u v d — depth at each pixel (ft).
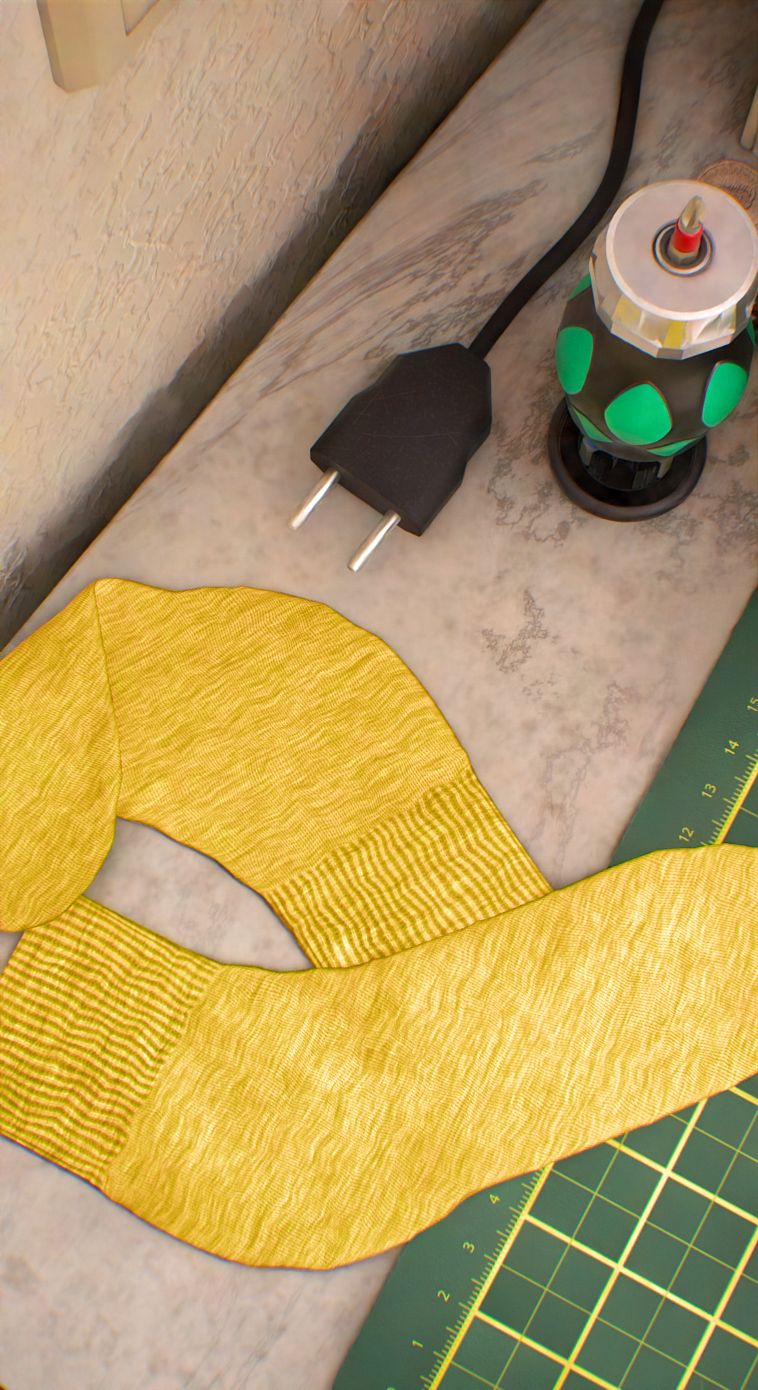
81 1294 1.984
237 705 2.106
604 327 1.894
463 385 2.137
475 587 2.146
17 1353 1.971
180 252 2.063
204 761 2.093
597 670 2.127
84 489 2.231
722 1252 1.991
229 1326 1.979
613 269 1.799
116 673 2.113
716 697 2.113
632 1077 2.019
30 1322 1.978
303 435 2.181
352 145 2.274
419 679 2.123
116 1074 2.021
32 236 1.783
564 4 2.297
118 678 2.112
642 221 1.809
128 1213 2.001
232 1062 2.026
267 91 2.004
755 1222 1.997
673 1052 2.025
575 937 2.049
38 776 2.071
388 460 2.122
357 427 2.130
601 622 2.139
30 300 1.853
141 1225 1.999
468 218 2.238
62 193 1.781
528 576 2.149
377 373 2.197
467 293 2.219
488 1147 2.002
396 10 2.148
